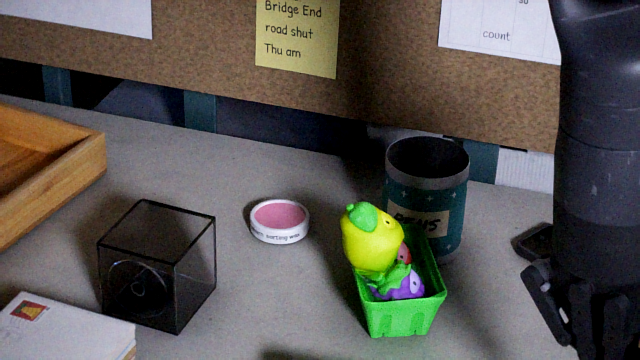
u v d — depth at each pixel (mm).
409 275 973
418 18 1126
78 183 1157
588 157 646
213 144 1269
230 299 1028
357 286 979
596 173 647
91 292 1029
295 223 1114
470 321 1013
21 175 1177
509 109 1145
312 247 1103
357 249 963
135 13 1217
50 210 1125
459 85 1149
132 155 1241
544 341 993
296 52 1184
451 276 1071
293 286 1048
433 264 1004
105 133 1281
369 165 1242
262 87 1218
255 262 1078
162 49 1232
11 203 1063
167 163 1230
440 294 963
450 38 1124
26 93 3190
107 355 889
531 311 1029
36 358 882
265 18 1175
